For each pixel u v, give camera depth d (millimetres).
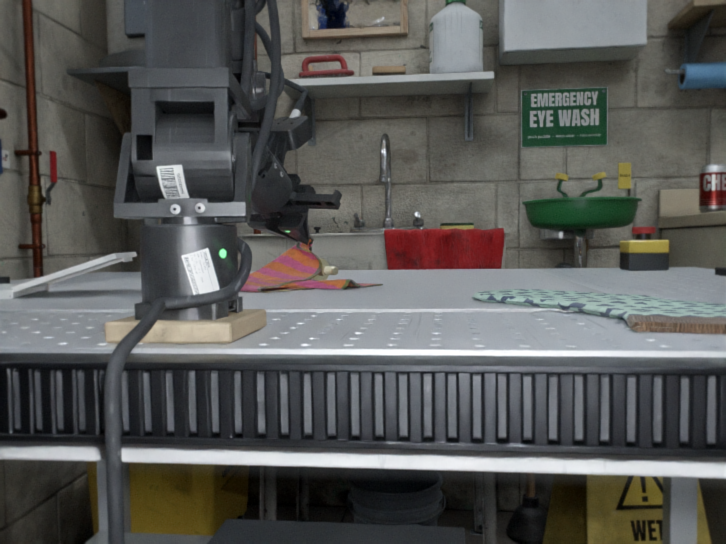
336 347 379
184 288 407
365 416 345
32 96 1563
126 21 1693
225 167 426
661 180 1973
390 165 1974
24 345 403
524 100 1996
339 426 347
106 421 321
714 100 1946
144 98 423
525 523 1861
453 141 2028
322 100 2062
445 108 2025
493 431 338
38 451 410
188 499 1622
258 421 355
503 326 460
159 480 1625
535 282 878
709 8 1771
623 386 329
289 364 347
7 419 368
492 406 337
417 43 2023
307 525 1021
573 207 1648
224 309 420
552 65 1986
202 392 354
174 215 415
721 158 1952
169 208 415
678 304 529
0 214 1519
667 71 1869
